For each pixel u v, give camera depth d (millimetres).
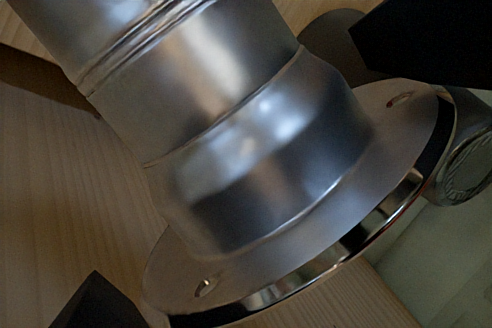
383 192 65
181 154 75
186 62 69
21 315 151
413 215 360
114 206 235
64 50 73
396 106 88
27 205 199
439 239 337
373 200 65
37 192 210
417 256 346
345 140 77
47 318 156
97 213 222
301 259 64
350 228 63
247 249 77
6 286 157
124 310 70
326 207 72
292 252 67
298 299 260
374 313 299
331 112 76
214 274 78
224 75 71
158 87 71
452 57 77
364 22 86
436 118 74
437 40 76
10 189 201
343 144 77
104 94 75
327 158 75
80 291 65
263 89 73
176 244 101
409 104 85
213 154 73
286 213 74
